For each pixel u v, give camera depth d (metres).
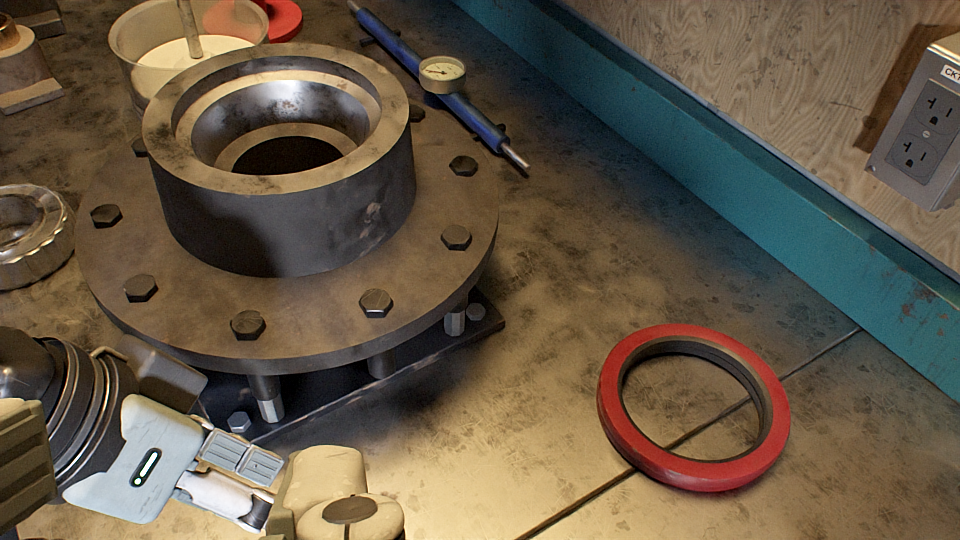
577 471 0.589
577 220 0.785
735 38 0.702
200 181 0.502
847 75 0.621
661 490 0.580
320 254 0.541
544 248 0.756
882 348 0.681
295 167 0.655
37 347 0.316
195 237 0.541
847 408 0.636
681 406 0.632
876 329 0.683
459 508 0.565
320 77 0.617
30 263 0.691
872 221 0.680
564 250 0.755
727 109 0.743
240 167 0.616
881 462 0.602
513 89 0.947
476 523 0.557
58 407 0.309
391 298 0.536
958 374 0.630
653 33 0.789
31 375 0.299
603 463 0.594
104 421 0.325
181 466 0.355
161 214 0.590
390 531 0.102
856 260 0.673
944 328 0.625
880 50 0.589
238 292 0.539
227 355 0.508
